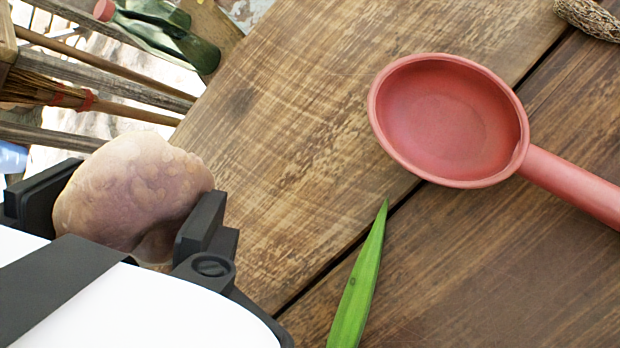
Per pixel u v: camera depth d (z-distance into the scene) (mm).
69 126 2010
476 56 209
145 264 271
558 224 179
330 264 248
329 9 262
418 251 217
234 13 600
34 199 89
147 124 1611
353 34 250
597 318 162
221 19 620
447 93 207
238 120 293
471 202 204
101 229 98
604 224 166
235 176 289
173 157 107
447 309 204
